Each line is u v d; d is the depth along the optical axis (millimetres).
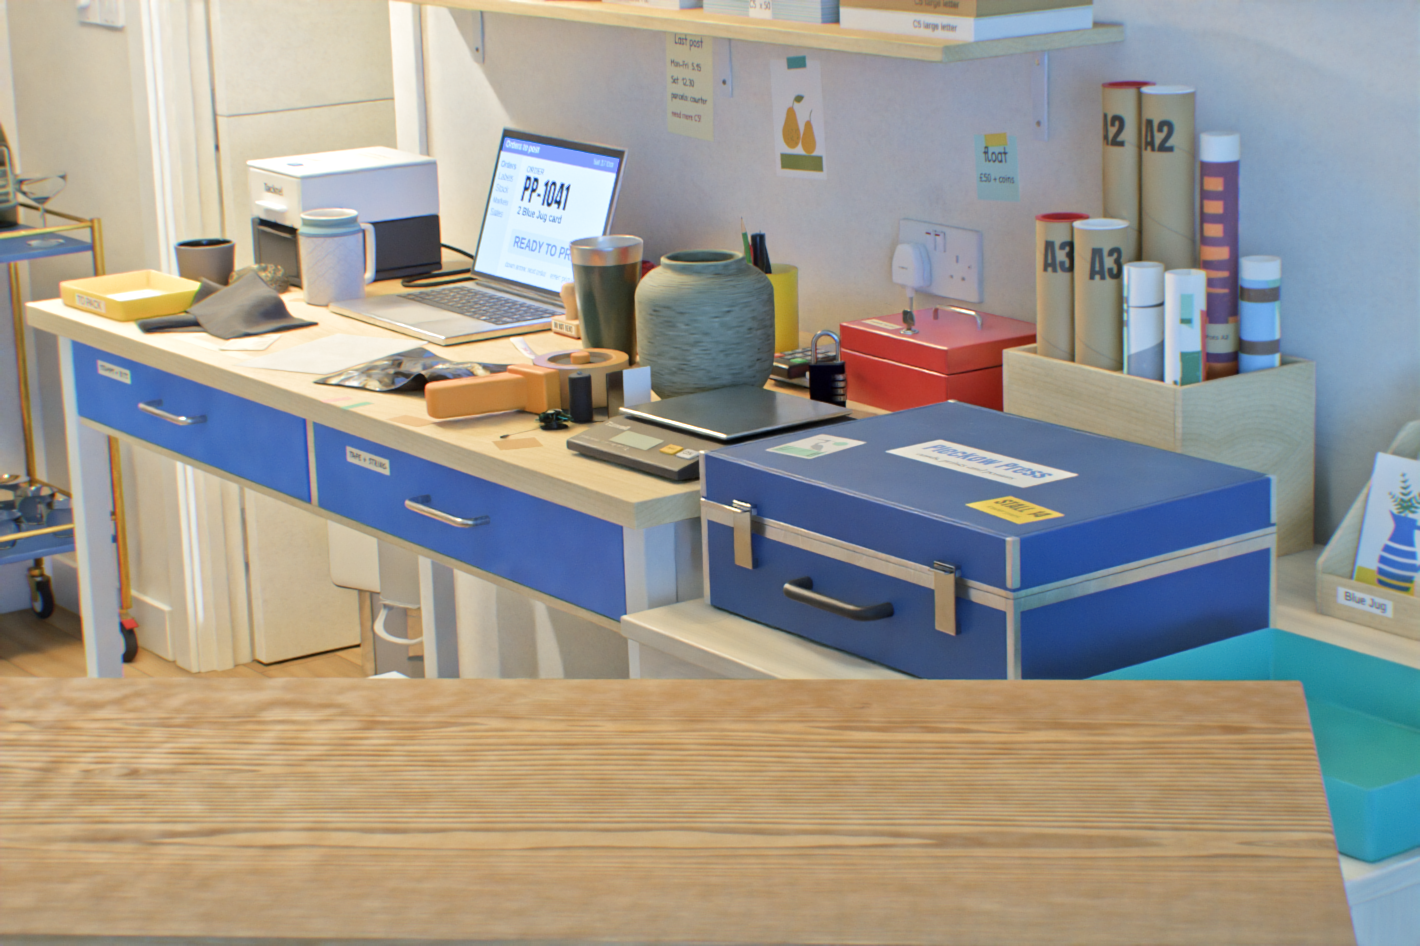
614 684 2292
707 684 2284
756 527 3040
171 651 5750
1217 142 3206
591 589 3309
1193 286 3130
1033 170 3590
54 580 6139
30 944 1863
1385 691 2700
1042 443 3081
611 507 3189
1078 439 3092
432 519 3566
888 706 2220
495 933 1835
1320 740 2666
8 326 6020
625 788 2072
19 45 5882
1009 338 3447
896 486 2934
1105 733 2146
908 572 2860
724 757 2125
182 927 1861
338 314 4188
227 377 3864
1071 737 2140
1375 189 3168
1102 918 1824
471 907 1876
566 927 1840
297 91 5526
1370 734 2677
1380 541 3029
